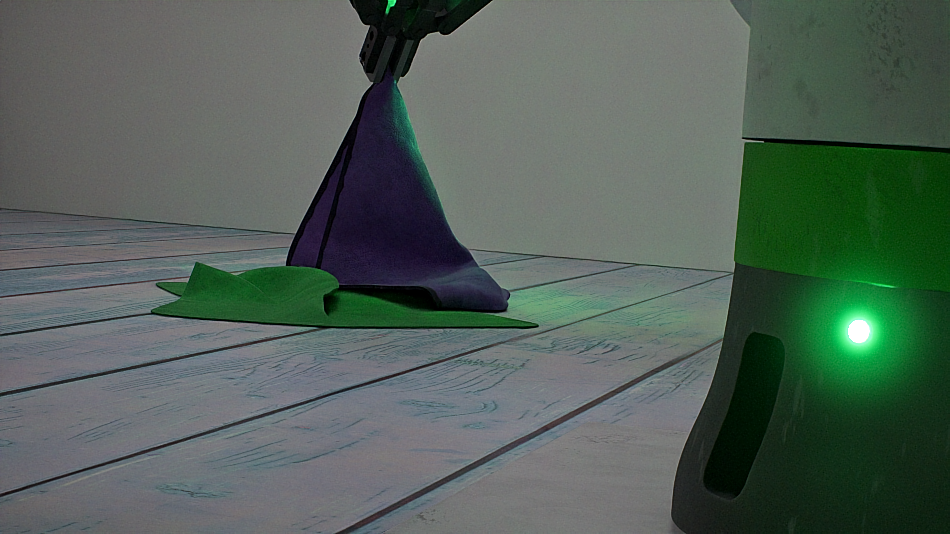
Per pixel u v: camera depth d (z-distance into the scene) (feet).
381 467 1.958
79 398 2.290
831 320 1.350
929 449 1.291
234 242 5.754
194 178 6.567
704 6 6.036
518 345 3.294
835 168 1.350
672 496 1.530
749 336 1.437
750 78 1.473
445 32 4.034
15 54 6.744
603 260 6.167
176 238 5.745
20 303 3.402
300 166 6.453
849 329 1.338
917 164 1.304
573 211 6.188
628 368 3.055
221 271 3.723
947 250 1.294
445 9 4.076
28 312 3.256
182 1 6.550
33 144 6.740
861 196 1.332
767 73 1.428
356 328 3.388
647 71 6.098
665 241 6.106
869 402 1.321
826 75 1.356
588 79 6.154
